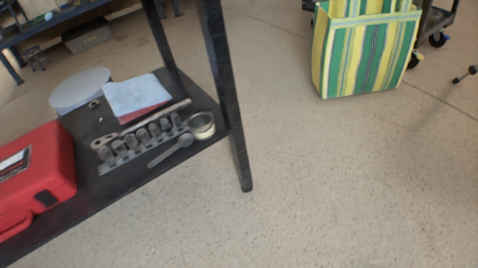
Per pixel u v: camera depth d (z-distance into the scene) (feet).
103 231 2.596
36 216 1.660
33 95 5.123
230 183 2.794
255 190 2.684
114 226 2.623
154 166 1.832
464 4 5.351
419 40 3.242
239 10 6.495
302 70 4.119
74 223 1.589
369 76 3.237
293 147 3.016
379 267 1.967
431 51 4.018
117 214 2.724
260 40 5.092
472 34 4.290
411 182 2.448
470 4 5.352
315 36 3.239
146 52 5.547
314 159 2.848
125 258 2.357
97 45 6.446
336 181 2.610
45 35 6.606
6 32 5.246
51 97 3.021
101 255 2.405
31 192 1.531
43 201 1.589
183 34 5.924
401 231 2.135
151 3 2.344
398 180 2.492
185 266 2.235
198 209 2.628
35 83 5.547
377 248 2.078
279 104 3.607
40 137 1.888
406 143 2.793
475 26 4.514
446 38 3.817
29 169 1.645
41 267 2.368
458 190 2.280
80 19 6.937
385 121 3.078
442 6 5.304
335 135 3.047
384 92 3.455
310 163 2.818
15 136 4.139
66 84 3.201
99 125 2.288
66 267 2.349
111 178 1.813
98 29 6.302
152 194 2.847
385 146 2.815
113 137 1.980
